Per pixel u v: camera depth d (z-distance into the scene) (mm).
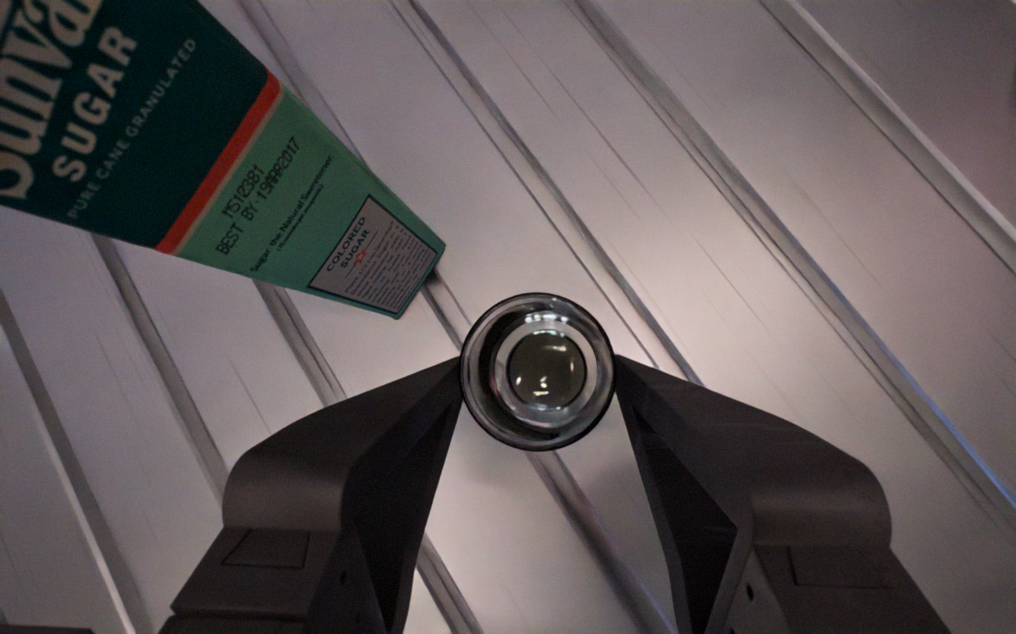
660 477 109
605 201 186
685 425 89
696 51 189
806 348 169
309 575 65
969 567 154
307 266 118
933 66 175
